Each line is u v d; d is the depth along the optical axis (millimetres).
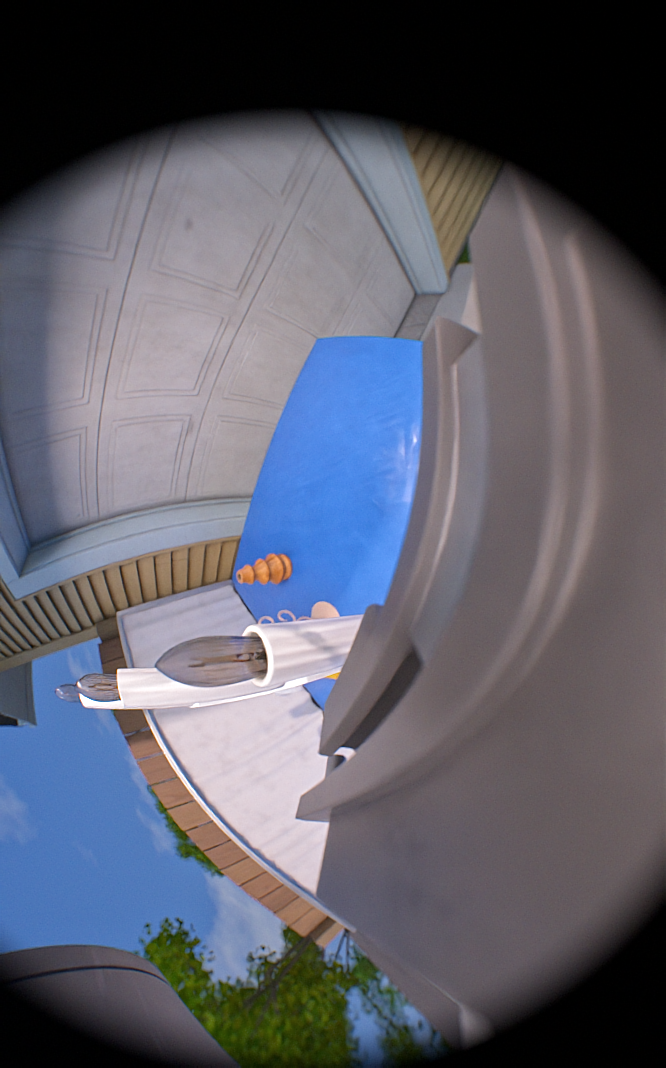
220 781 526
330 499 582
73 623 751
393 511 453
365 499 500
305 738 757
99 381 223
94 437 410
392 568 499
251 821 422
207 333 300
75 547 587
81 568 633
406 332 408
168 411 575
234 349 439
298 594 793
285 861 292
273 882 266
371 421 392
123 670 68
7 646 338
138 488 788
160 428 620
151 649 789
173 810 465
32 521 372
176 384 471
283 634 59
